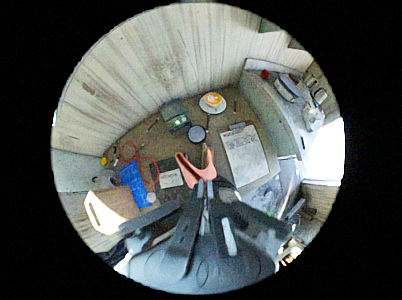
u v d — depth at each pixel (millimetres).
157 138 457
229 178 381
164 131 460
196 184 102
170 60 219
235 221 55
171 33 103
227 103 454
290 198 824
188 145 431
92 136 291
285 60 185
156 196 398
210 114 450
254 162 376
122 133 480
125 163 456
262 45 144
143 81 257
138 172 430
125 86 225
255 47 172
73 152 195
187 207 59
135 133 486
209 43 175
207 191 82
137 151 450
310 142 208
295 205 736
